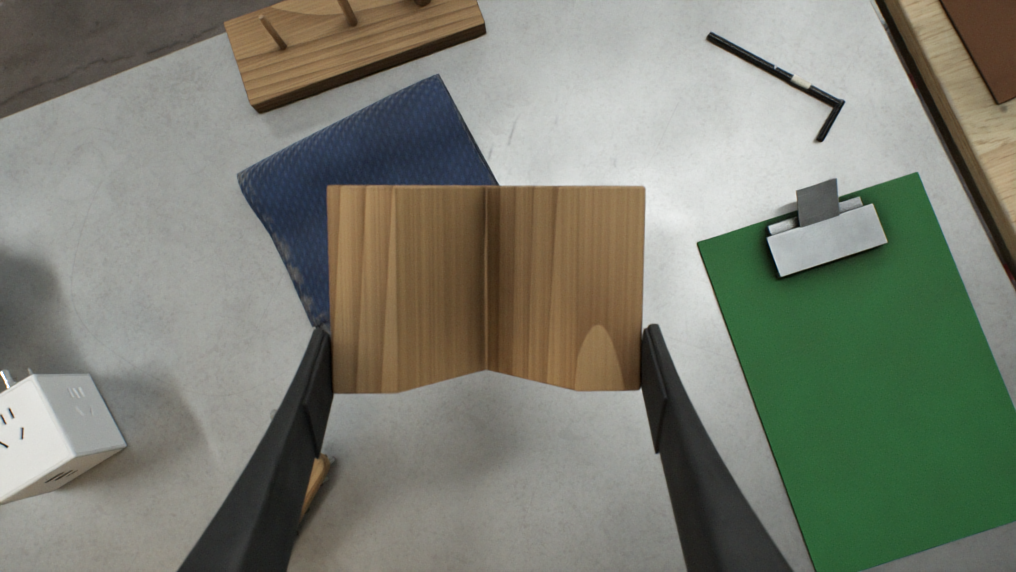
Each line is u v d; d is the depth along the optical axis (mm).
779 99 545
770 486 511
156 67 563
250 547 149
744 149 541
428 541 513
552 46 556
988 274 524
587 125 547
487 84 553
